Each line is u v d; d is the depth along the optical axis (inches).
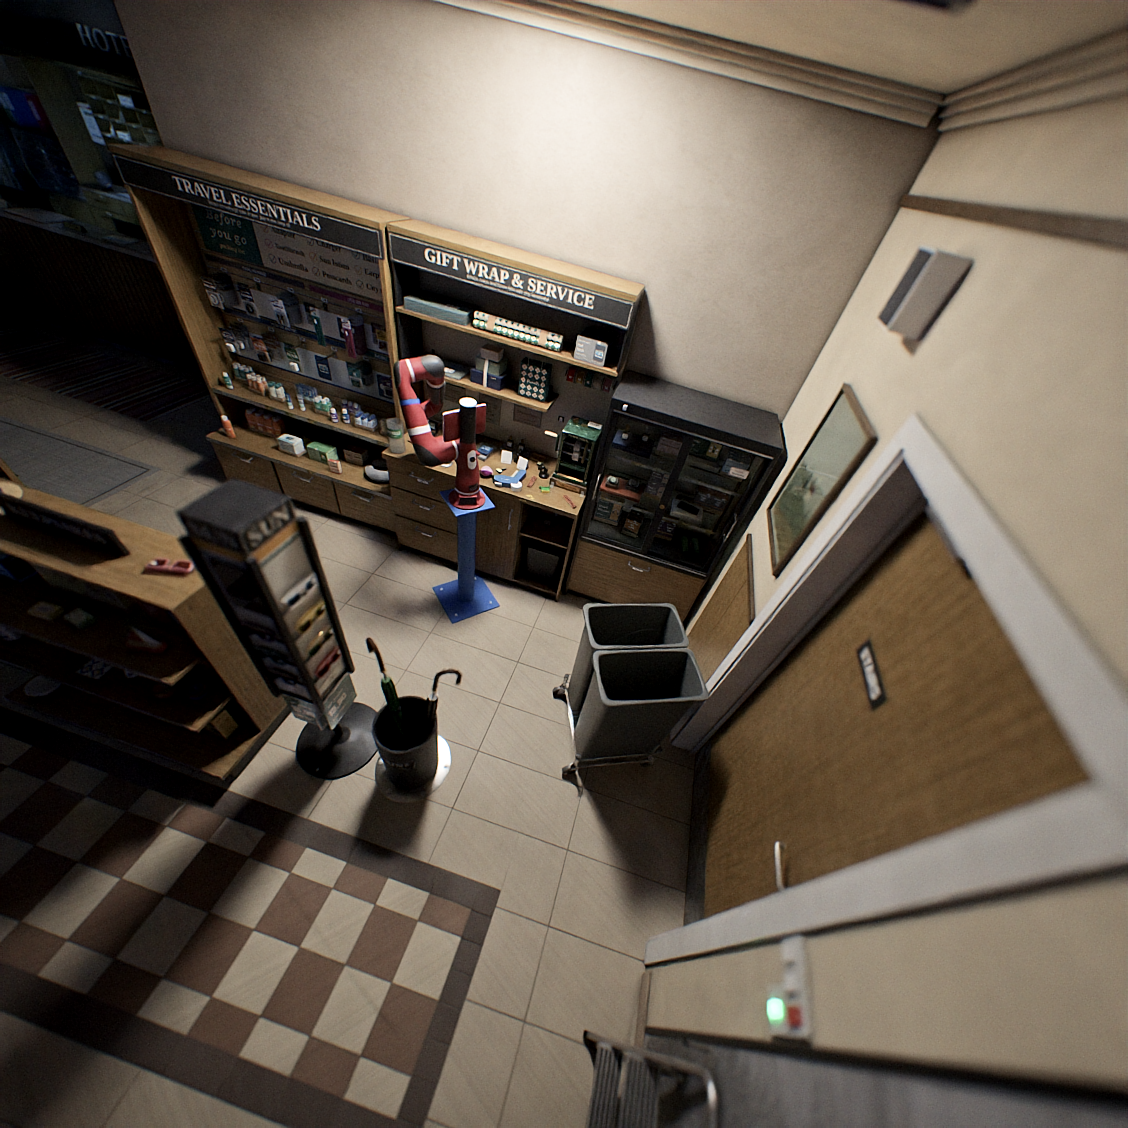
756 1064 41.82
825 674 62.78
